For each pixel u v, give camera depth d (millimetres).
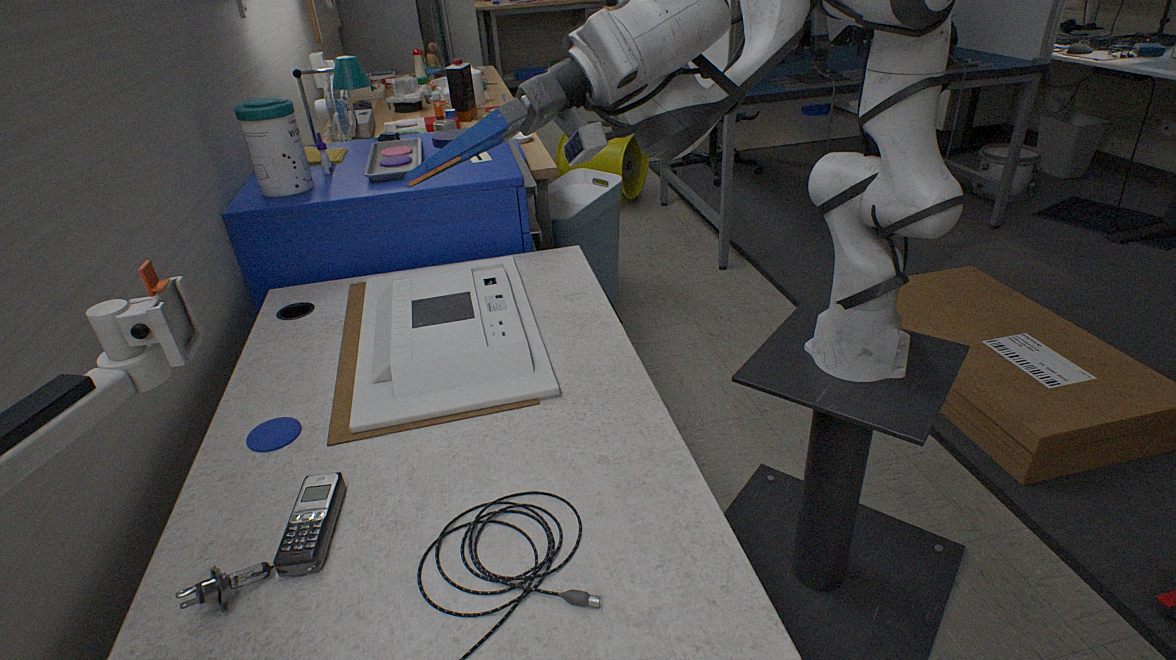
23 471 442
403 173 1418
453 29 4283
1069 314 2504
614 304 2682
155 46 1121
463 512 790
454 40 4315
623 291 2863
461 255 1451
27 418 447
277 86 1911
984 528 1655
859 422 1118
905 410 1131
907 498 1754
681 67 750
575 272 1351
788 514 1713
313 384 1050
